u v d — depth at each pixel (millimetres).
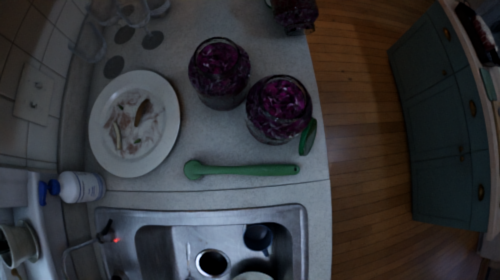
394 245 1256
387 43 1568
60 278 260
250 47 526
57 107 380
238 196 463
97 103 481
